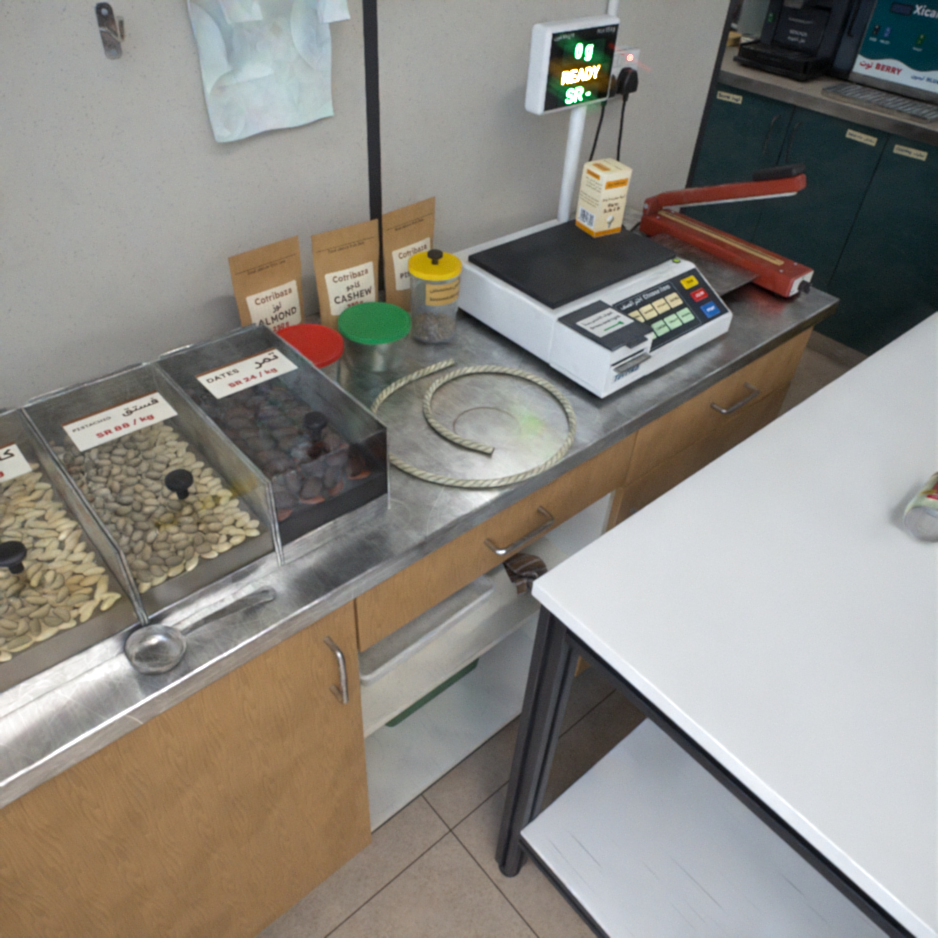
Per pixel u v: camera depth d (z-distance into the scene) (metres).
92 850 0.870
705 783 1.415
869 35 2.579
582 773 1.664
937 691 0.854
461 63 1.292
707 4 1.632
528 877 1.496
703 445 1.483
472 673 1.704
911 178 2.498
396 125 1.271
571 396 1.187
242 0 0.926
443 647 1.348
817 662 0.875
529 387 1.199
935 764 0.786
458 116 1.347
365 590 0.911
